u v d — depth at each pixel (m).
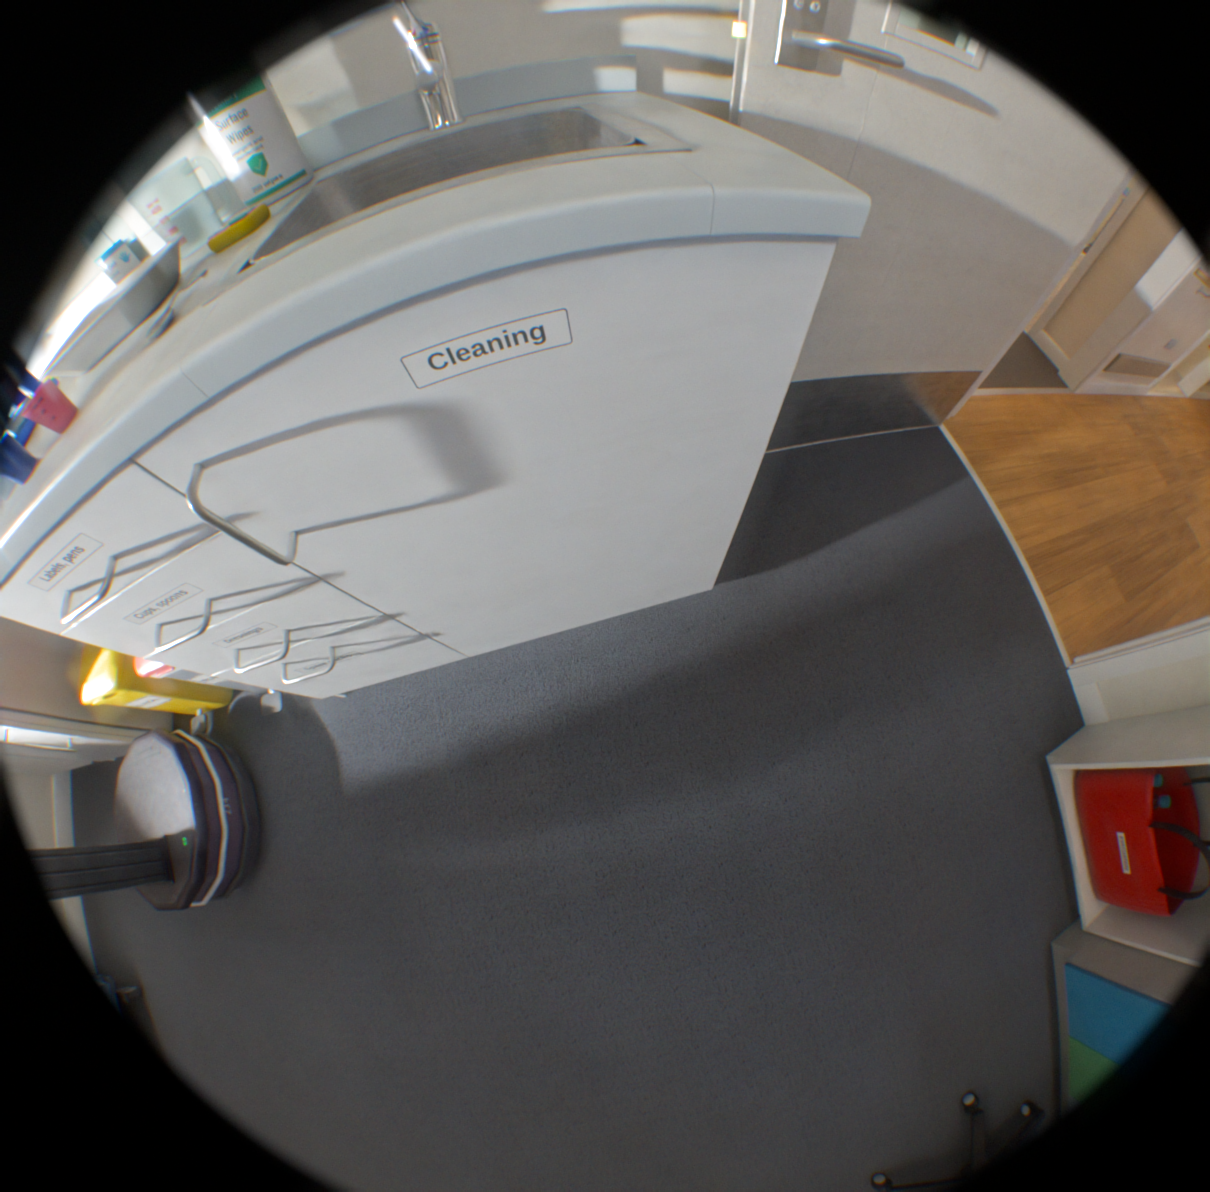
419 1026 0.677
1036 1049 0.549
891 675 0.963
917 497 1.136
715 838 0.853
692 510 0.567
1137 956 0.426
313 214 0.259
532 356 0.269
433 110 0.271
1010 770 0.862
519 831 0.862
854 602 1.028
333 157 0.304
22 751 0.455
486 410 0.303
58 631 0.251
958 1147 0.453
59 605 0.225
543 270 0.207
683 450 0.433
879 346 0.819
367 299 0.168
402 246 0.152
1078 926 0.657
